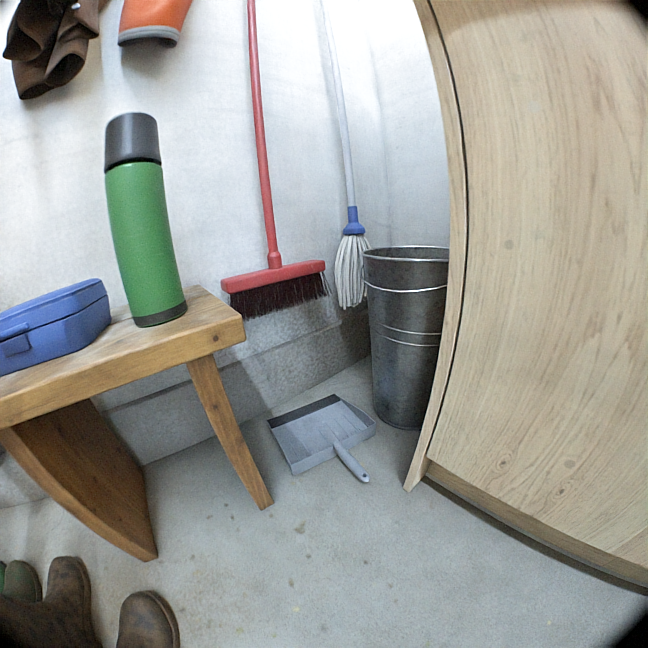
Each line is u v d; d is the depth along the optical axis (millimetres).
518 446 195
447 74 139
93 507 187
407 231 822
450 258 227
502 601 123
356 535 324
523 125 113
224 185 478
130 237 199
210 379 264
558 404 152
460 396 259
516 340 186
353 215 636
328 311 779
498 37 77
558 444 150
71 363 160
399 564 254
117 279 389
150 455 481
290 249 633
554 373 155
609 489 84
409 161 702
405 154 702
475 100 134
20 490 215
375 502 386
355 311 863
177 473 464
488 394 224
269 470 488
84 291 202
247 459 330
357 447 534
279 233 600
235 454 313
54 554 150
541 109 92
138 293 221
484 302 208
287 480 460
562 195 113
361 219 768
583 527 98
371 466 475
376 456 499
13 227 208
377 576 240
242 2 277
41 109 155
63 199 269
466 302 226
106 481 264
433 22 108
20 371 141
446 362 267
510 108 114
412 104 586
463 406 257
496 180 157
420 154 658
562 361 146
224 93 392
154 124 183
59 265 299
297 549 306
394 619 160
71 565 141
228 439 299
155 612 133
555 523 136
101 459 288
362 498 400
